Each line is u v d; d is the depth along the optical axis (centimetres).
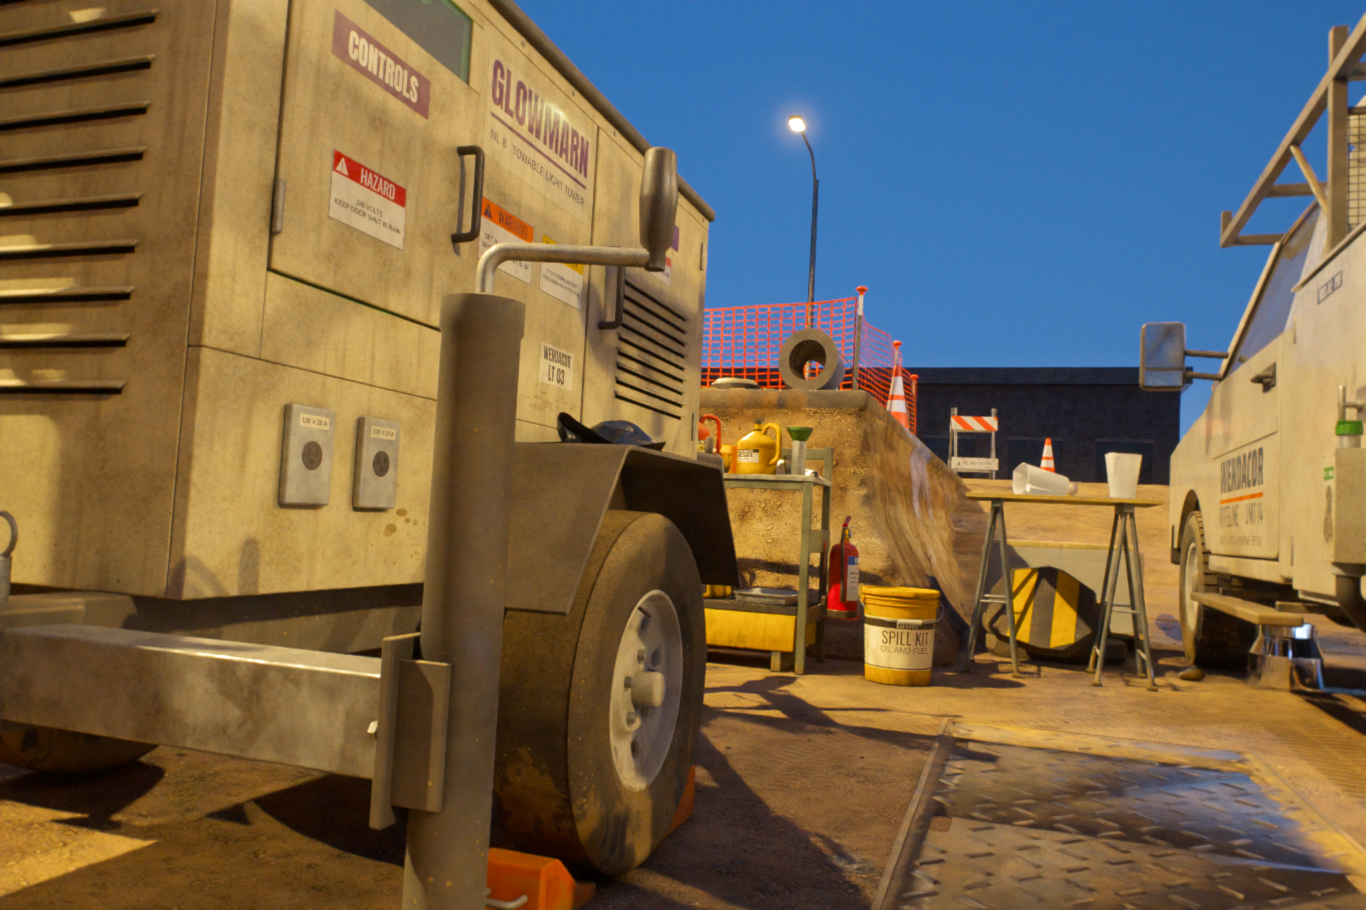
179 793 199.8
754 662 432.9
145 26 106.8
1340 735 330.6
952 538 937.1
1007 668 457.4
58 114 109.0
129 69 177.8
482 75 149.6
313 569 117.2
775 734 285.7
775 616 409.4
